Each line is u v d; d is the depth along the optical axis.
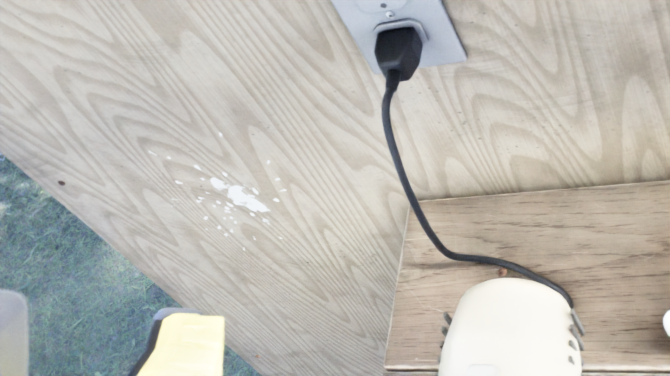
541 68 0.667
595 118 0.703
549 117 0.711
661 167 0.740
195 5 0.674
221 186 0.875
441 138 0.756
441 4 0.626
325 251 0.950
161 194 0.910
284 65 0.713
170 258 1.024
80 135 0.846
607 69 0.657
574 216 0.758
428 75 0.694
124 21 0.703
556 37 0.639
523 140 0.740
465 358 0.450
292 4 0.655
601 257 0.730
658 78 0.657
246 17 0.675
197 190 0.892
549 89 0.685
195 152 0.836
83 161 0.883
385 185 0.828
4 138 0.872
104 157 0.870
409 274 0.791
